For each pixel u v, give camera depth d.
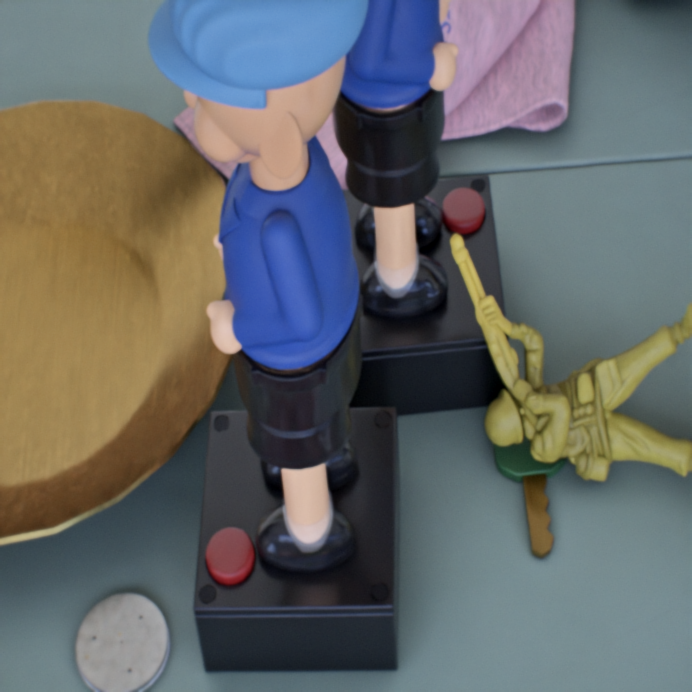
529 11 0.654
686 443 0.532
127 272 0.606
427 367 0.550
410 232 0.535
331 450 0.463
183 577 0.533
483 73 0.643
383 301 0.548
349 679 0.508
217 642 0.502
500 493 0.543
